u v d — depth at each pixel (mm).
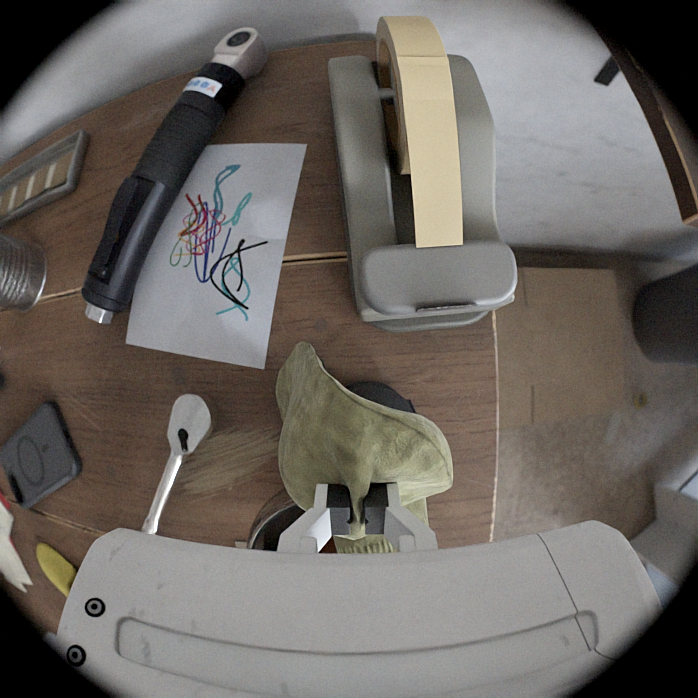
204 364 264
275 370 259
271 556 107
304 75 267
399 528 132
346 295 257
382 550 162
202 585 92
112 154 282
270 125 267
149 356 269
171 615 80
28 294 268
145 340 269
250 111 270
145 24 207
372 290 187
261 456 258
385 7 232
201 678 63
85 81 255
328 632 79
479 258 183
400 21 131
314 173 262
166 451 265
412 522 129
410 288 185
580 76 278
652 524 961
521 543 103
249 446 259
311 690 63
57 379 279
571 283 974
